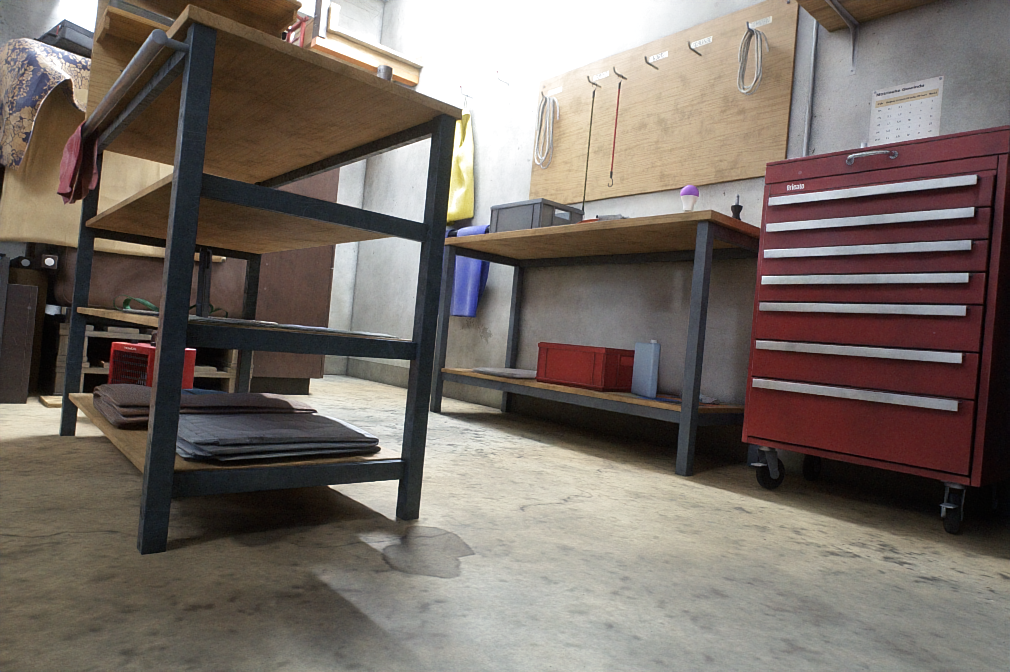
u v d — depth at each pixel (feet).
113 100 4.029
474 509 4.599
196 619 2.551
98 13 5.876
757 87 8.006
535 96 11.463
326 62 3.629
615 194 9.810
